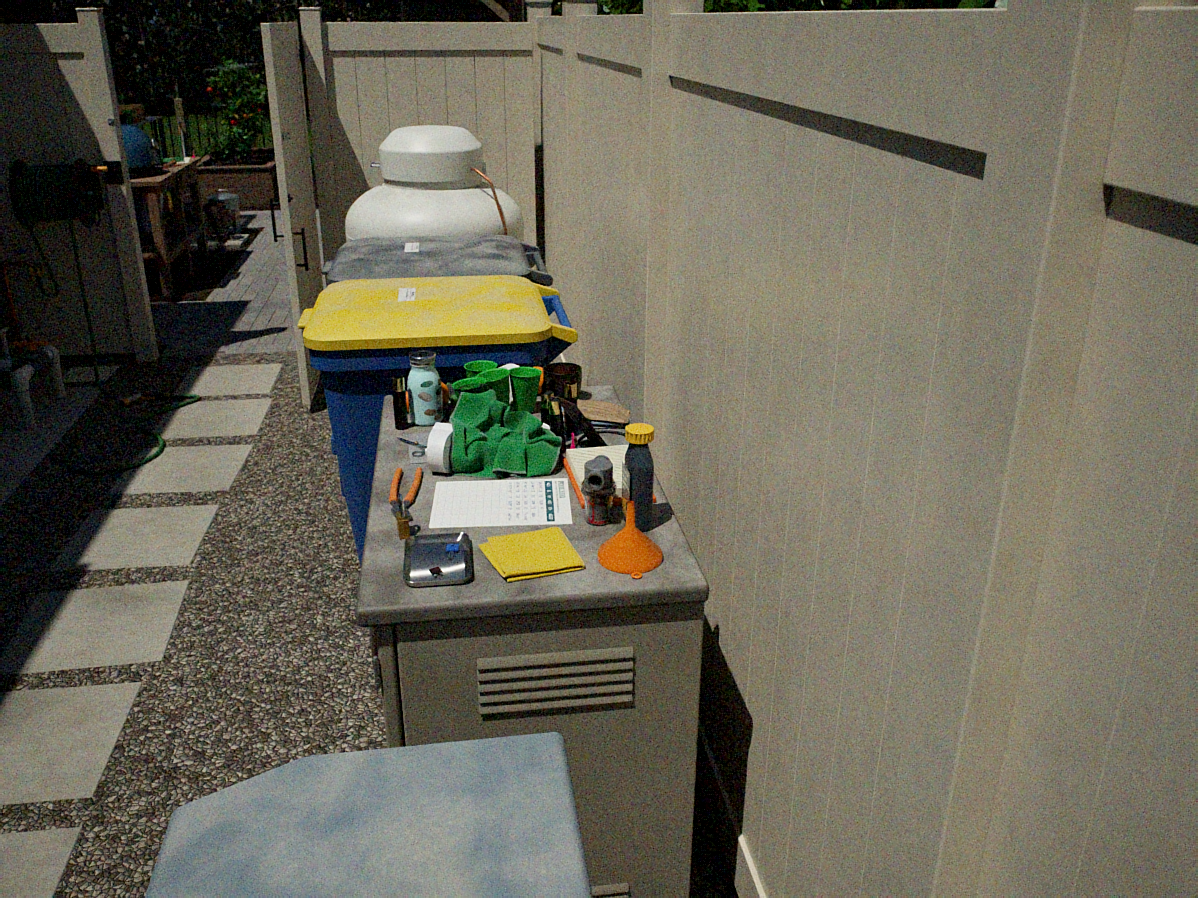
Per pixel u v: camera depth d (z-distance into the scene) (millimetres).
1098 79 836
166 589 3535
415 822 1499
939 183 1181
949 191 1159
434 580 1792
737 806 2257
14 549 3801
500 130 5711
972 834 1147
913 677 1198
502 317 2881
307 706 2946
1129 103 828
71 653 3174
